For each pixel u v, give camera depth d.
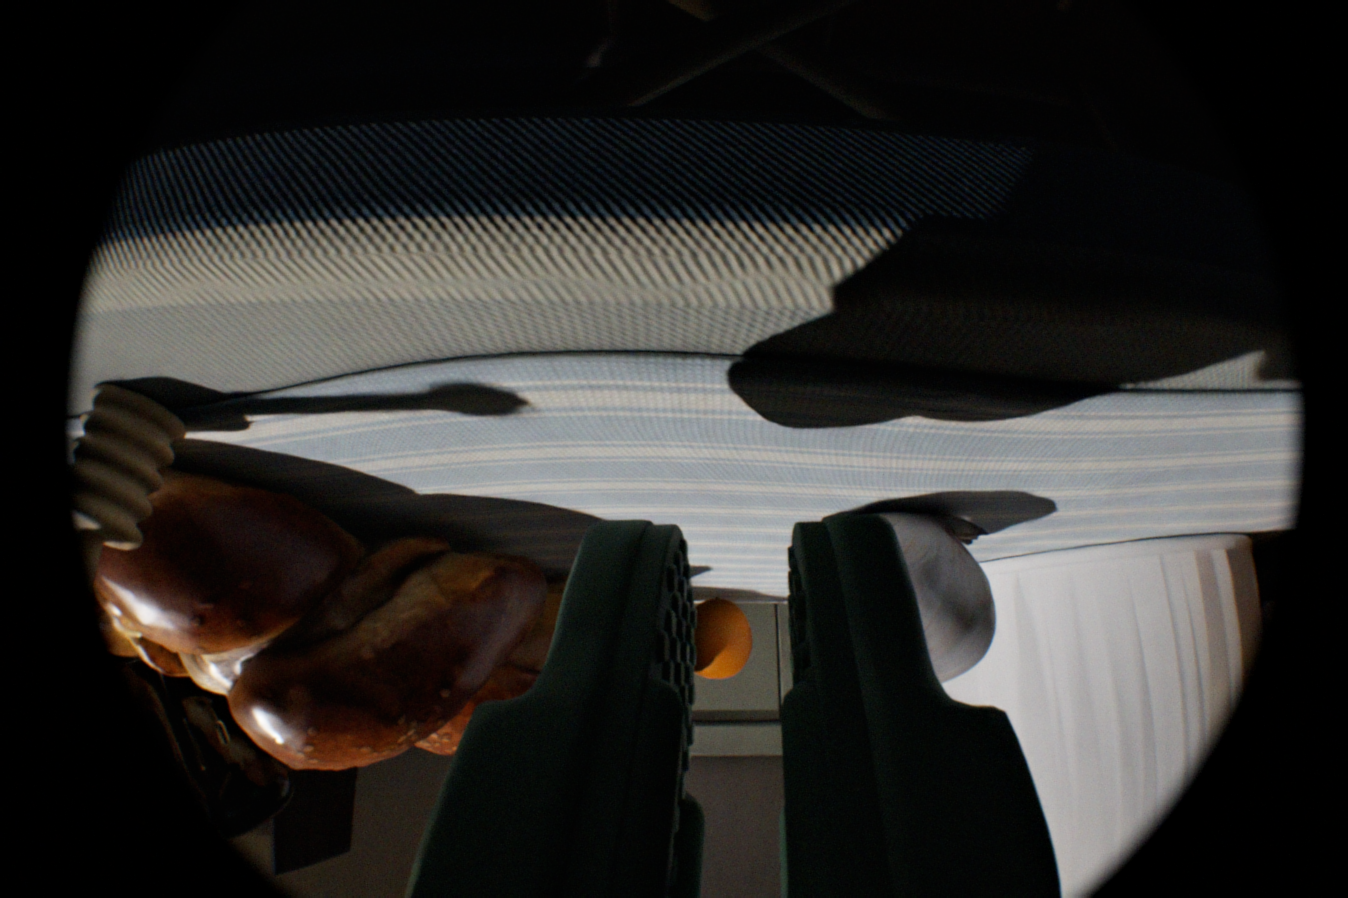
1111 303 0.062
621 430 0.095
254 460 0.114
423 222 0.058
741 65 0.818
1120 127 0.801
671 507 0.146
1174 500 0.140
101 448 0.076
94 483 0.073
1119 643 0.183
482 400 0.084
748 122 0.064
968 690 0.223
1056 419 0.088
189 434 0.099
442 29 0.812
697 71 0.312
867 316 0.064
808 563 0.052
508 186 0.059
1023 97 0.831
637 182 0.060
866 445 0.100
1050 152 0.065
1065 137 0.799
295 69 0.803
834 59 0.410
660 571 0.054
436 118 0.064
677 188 0.059
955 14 0.776
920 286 0.061
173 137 0.762
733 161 0.061
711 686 0.475
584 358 0.072
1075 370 0.075
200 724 0.151
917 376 0.076
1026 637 0.205
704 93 0.794
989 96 0.829
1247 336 0.064
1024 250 0.060
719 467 0.114
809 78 0.425
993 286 0.061
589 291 0.062
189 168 0.061
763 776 0.452
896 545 0.054
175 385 0.082
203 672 0.119
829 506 0.143
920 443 0.099
